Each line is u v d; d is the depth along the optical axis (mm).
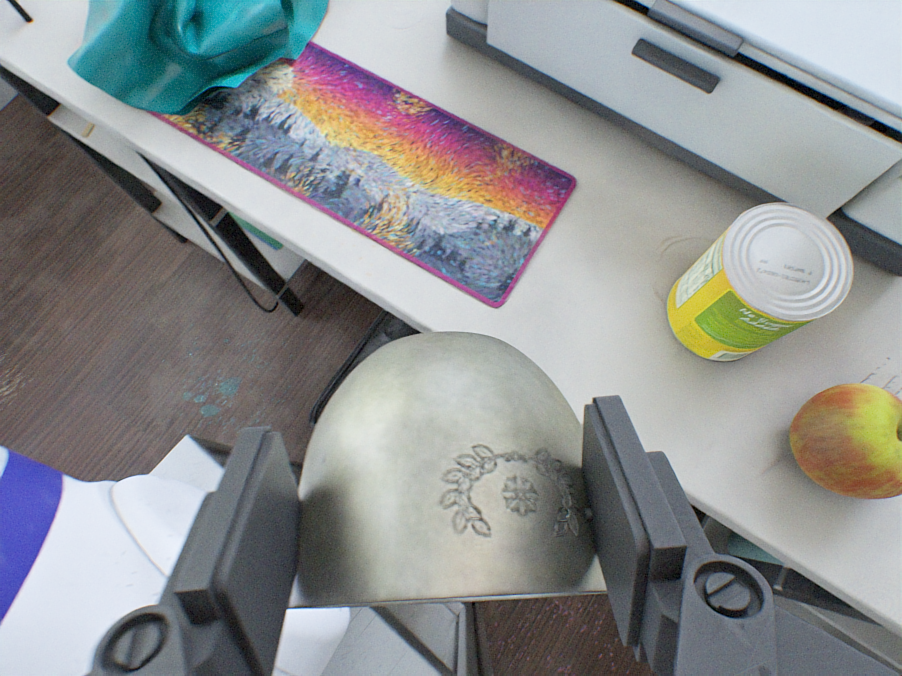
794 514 400
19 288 1246
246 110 491
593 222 463
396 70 505
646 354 432
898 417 360
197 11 470
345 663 498
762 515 400
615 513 103
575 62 438
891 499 403
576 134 487
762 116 383
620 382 426
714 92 389
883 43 348
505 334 437
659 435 415
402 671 496
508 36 455
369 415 128
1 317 1228
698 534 99
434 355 137
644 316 441
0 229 1286
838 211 433
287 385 1187
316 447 136
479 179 472
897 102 336
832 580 388
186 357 1203
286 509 123
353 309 1233
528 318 440
